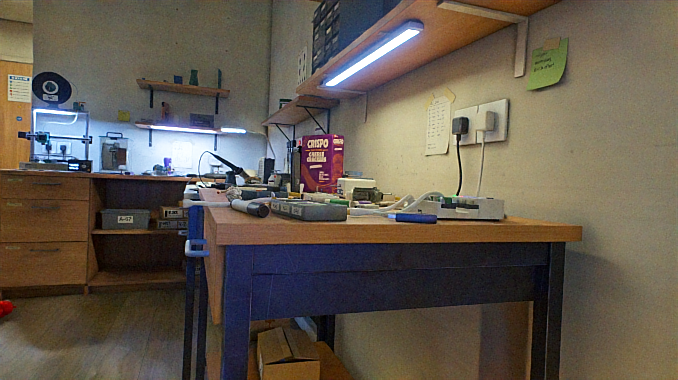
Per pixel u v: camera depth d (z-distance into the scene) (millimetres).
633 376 588
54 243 2556
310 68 2253
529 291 667
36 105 2944
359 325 1501
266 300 522
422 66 1147
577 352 670
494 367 844
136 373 1663
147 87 3112
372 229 522
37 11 2928
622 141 612
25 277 2514
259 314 519
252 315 516
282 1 3063
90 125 3058
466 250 596
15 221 2486
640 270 582
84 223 2605
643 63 589
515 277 656
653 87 575
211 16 3312
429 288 603
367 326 1435
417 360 1121
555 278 648
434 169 1072
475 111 911
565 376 689
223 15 3342
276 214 593
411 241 542
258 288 518
